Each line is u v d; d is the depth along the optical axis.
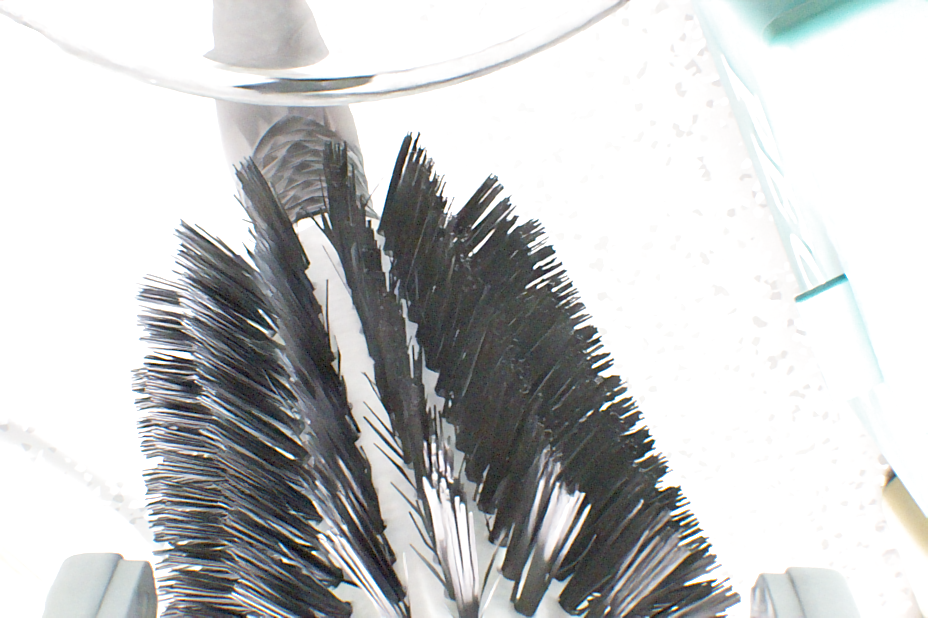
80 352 0.462
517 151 0.460
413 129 0.452
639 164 0.469
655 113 0.463
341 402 0.251
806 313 0.408
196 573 0.230
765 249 0.489
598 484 0.230
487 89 0.451
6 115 0.429
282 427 0.256
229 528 0.221
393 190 0.289
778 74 0.377
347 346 0.264
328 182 0.275
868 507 0.537
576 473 0.236
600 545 0.220
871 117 0.382
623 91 0.459
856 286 0.404
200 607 0.244
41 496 0.479
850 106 0.380
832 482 0.530
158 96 0.435
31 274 0.449
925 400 0.420
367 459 0.230
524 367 0.253
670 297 0.490
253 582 0.218
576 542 0.226
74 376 0.465
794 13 0.375
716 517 0.528
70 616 0.216
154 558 0.495
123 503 0.485
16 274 0.449
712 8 0.421
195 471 0.252
